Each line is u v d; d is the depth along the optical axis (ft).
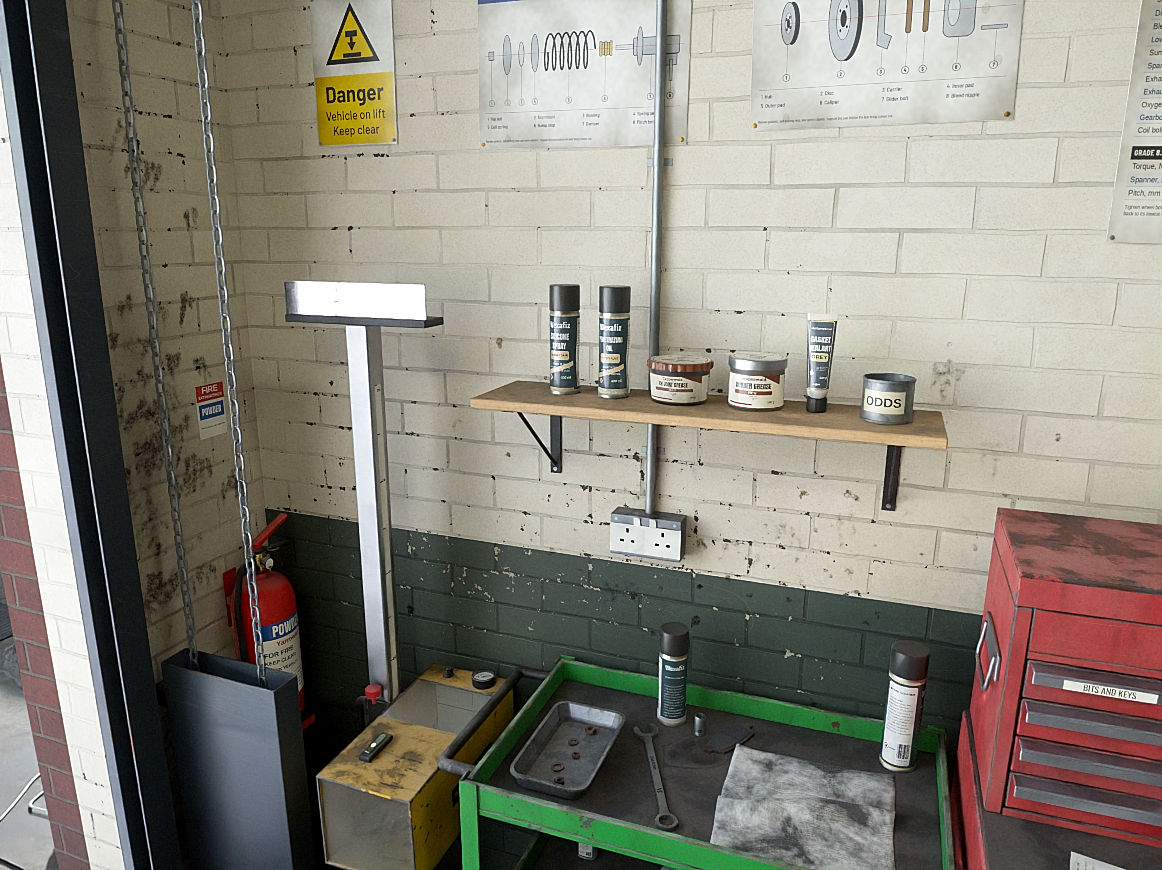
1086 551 3.825
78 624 5.196
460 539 6.054
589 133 5.030
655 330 5.098
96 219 5.020
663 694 5.268
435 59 5.284
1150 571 3.596
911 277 4.574
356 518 6.357
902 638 5.049
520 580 5.947
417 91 5.378
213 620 6.239
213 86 5.780
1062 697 3.654
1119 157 4.089
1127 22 3.961
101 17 4.916
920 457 4.773
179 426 5.775
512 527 5.870
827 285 4.743
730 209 4.841
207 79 4.478
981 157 4.319
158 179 5.421
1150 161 4.045
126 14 5.074
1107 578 3.524
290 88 5.713
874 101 4.434
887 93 4.403
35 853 7.801
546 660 6.024
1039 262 4.333
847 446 4.908
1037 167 4.238
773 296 4.866
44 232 4.616
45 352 4.742
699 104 4.769
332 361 6.105
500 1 5.040
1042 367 4.440
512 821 4.469
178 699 5.557
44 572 5.202
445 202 5.486
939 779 4.653
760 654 5.410
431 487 6.041
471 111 5.277
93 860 5.746
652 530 5.319
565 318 4.856
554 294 4.843
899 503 4.874
